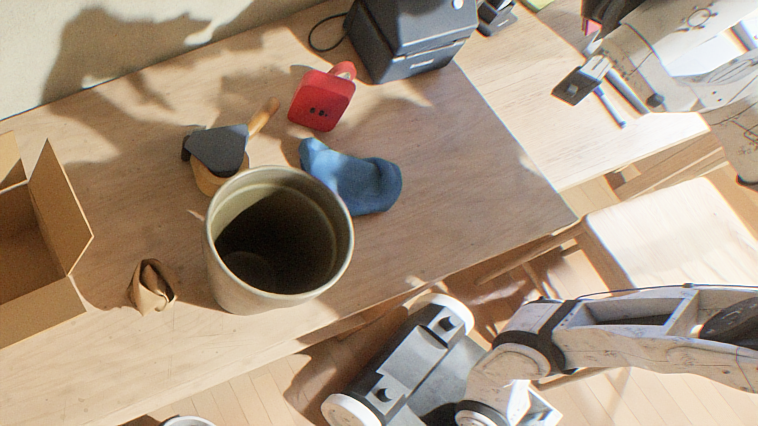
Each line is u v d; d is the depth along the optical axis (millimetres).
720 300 887
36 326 747
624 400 1667
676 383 1674
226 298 858
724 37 1206
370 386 1529
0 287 991
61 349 948
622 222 1378
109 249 1007
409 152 1034
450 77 1085
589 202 1893
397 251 969
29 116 1121
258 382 1758
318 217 819
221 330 941
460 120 1051
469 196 996
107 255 1003
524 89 1194
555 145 1143
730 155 522
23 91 1087
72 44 1024
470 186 1002
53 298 786
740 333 807
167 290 947
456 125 1048
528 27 1249
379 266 962
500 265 1700
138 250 1002
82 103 1123
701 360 841
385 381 1523
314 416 1711
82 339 952
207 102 1103
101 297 976
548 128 1158
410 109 1066
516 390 1264
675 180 1826
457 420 1442
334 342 1786
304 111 1028
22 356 949
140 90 1124
